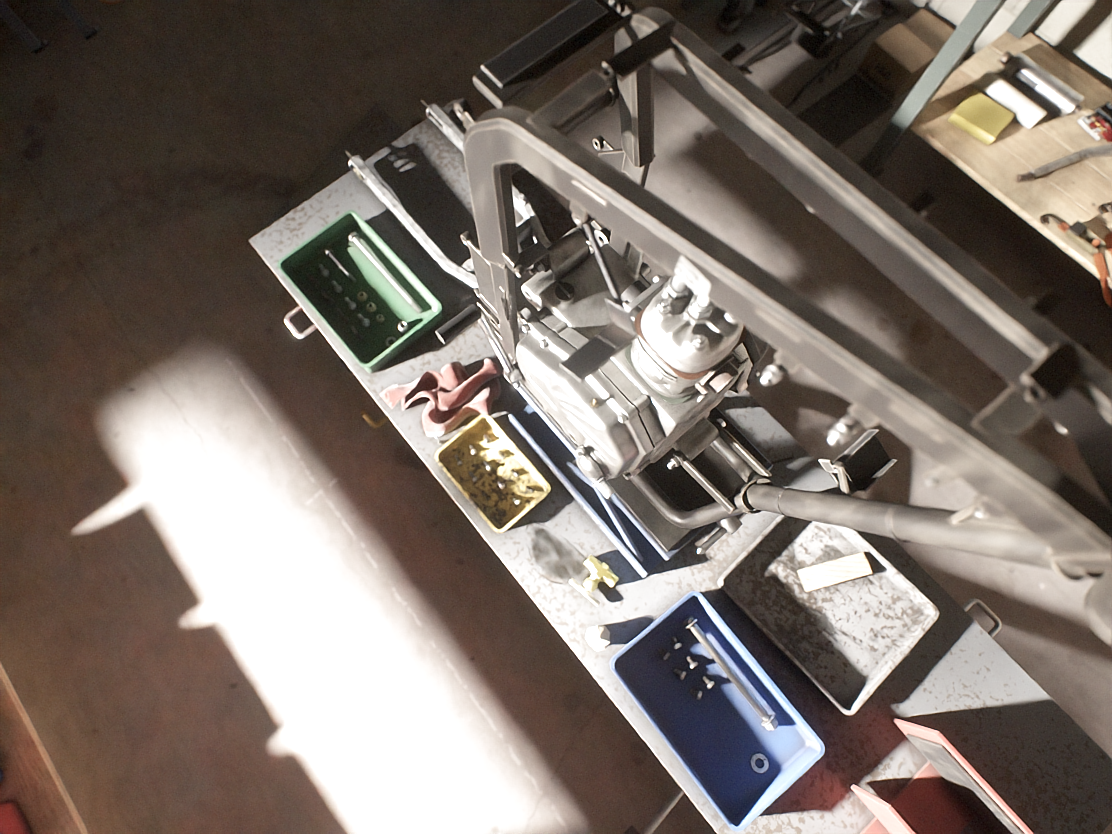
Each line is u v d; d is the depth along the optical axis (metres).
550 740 1.612
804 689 1.124
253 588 1.748
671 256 0.456
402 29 2.312
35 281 2.056
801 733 1.100
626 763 1.591
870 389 0.396
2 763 1.474
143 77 2.288
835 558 1.185
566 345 0.766
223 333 1.978
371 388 1.318
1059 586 1.678
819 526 1.203
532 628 1.692
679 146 2.123
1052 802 1.061
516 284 1.377
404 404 1.293
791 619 1.156
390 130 1.959
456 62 2.259
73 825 1.432
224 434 1.881
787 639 1.146
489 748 1.612
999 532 0.461
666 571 1.191
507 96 0.526
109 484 1.848
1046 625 1.651
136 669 1.696
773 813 1.070
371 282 1.388
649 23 0.525
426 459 1.270
